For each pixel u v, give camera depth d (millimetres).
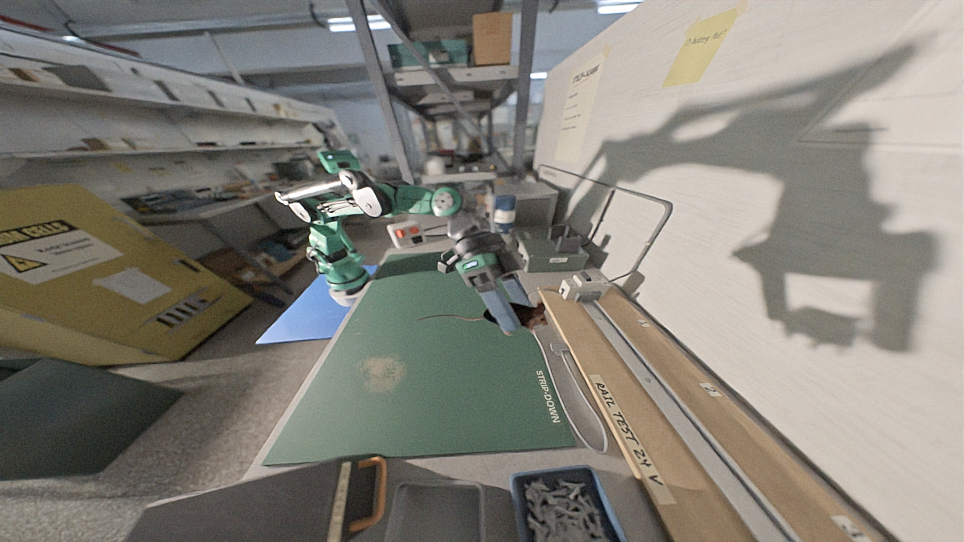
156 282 1167
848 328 197
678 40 314
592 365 332
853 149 184
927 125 154
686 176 325
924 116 154
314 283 737
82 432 806
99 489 795
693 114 305
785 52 216
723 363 303
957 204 148
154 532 160
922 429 168
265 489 176
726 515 198
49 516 741
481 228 218
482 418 284
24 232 836
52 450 747
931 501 168
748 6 238
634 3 2017
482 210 1105
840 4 183
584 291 444
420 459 253
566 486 222
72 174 1219
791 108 216
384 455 257
